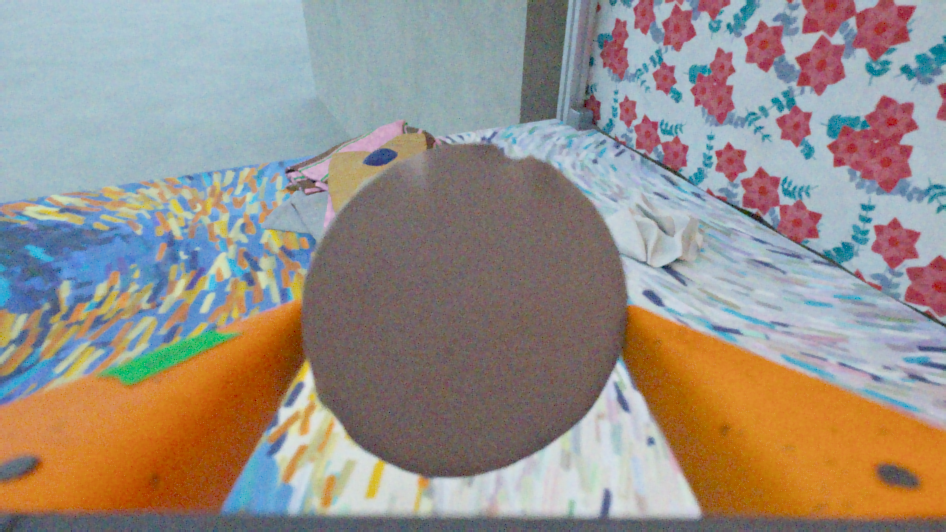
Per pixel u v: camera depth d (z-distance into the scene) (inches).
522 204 4.80
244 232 28.78
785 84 27.92
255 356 4.10
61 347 21.27
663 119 36.38
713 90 31.99
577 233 5.01
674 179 35.42
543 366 4.99
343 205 4.32
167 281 25.02
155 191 32.52
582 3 38.49
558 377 5.05
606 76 40.99
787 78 27.74
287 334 4.74
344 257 4.31
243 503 15.98
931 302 23.87
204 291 24.45
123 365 3.58
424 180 4.48
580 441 18.06
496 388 4.85
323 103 155.88
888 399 19.88
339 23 117.81
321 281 4.26
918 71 22.36
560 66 58.86
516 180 4.76
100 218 29.70
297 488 16.42
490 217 4.71
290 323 4.85
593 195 33.25
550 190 4.89
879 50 23.31
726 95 31.02
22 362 20.55
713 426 3.44
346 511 15.83
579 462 17.38
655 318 4.94
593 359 5.15
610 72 40.41
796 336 22.70
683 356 4.12
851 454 2.73
